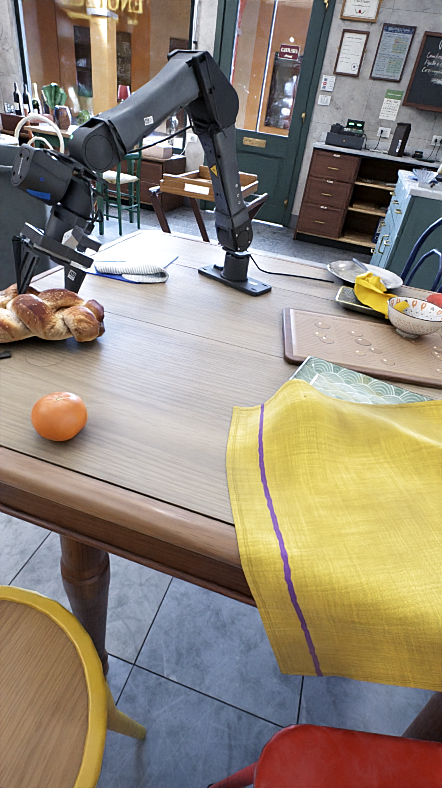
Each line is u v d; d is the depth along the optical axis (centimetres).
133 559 54.5
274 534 42.9
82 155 64.3
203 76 68.0
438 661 39.8
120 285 92.2
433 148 419.8
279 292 101.4
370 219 468.9
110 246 114.0
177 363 68.3
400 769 51.9
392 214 263.9
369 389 67.4
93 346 69.3
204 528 42.7
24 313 63.6
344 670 44.5
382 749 53.3
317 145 397.6
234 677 99.5
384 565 41.6
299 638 44.6
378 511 47.4
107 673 96.8
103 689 55.3
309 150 452.5
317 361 71.0
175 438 53.3
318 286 108.7
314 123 438.3
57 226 67.7
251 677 100.0
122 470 47.7
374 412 61.8
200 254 118.2
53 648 58.7
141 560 54.3
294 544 42.2
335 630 42.5
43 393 57.4
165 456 50.4
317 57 407.9
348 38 394.2
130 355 68.5
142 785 81.9
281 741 52.7
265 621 44.6
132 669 98.3
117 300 85.5
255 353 74.6
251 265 116.0
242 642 106.3
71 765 48.9
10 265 146.9
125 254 108.9
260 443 52.7
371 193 455.2
